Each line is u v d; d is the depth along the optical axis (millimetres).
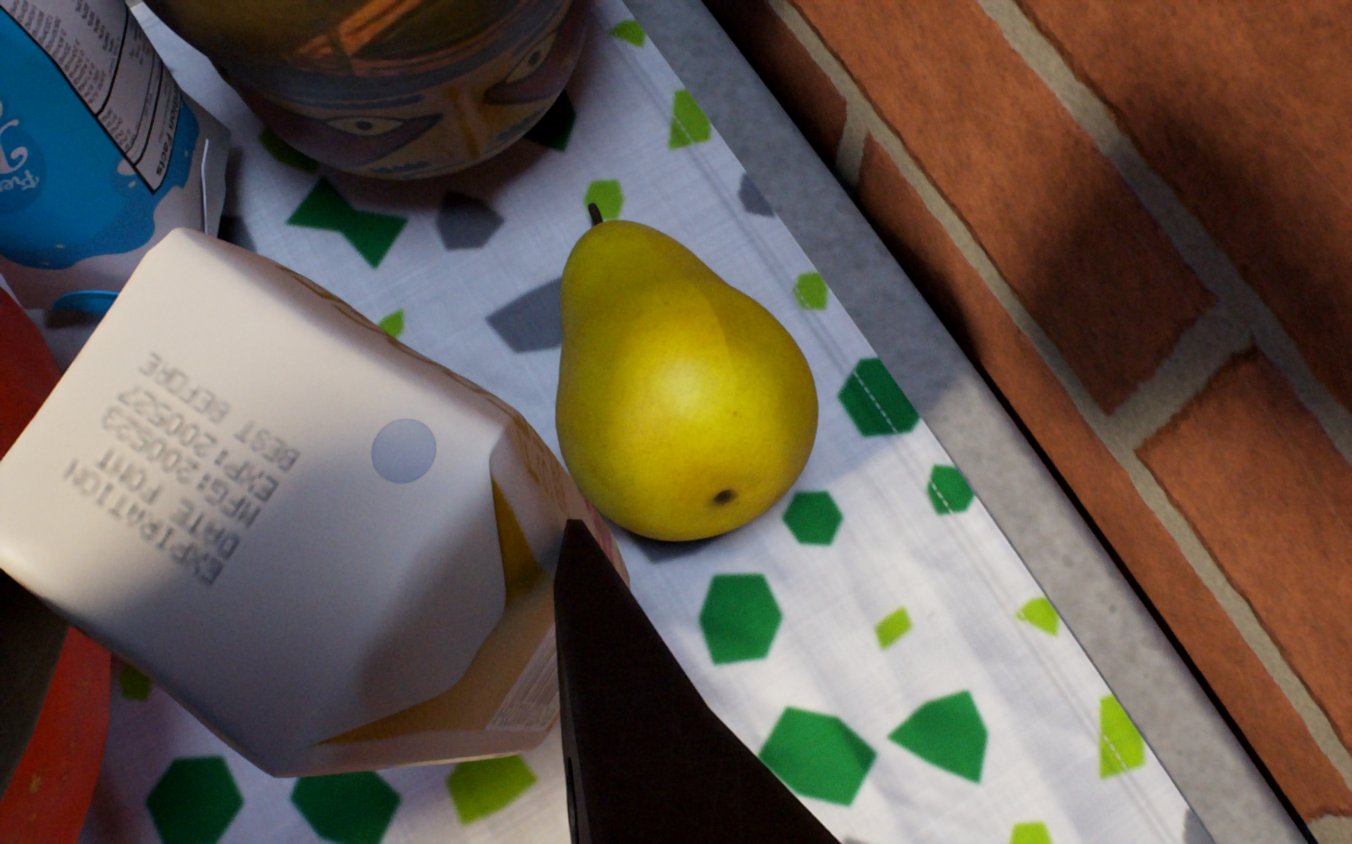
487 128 330
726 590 342
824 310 368
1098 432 323
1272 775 329
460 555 103
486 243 377
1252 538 279
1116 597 340
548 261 375
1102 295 285
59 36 260
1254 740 329
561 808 324
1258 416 253
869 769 326
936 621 338
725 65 397
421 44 274
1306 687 289
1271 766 327
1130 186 252
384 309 371
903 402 358
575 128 389
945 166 323
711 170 384
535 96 335
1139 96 234
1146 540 329
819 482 351
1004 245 317
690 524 311
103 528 103
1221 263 238
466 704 122
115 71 284
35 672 119
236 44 271
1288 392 239
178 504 103
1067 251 289
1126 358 290
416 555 100
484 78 310
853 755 327
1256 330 238
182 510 103
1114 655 335
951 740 328
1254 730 326
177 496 103
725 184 382
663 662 96
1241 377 251
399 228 379
